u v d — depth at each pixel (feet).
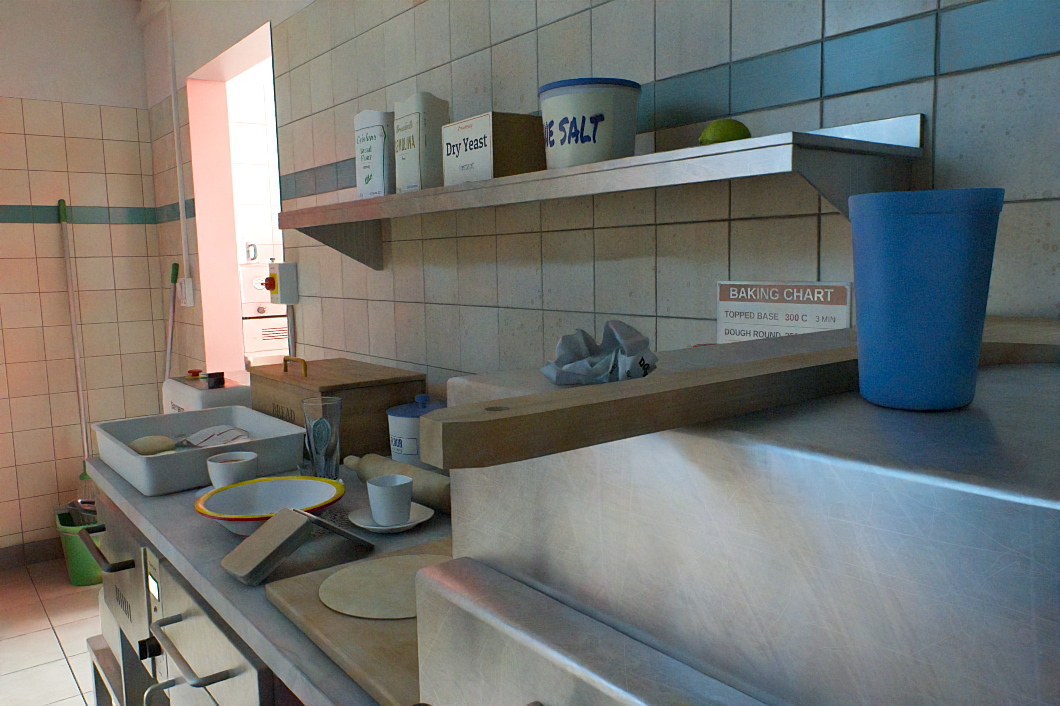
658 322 4.384
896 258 1.187
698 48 4.007
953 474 0.891
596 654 1.238
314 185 7.769
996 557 0.854
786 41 3.618
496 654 1.385
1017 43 2.890
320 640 2.755
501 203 3.950
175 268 11.685
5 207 11.314
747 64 3.791
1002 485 0.850
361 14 6.719
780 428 1.136
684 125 4.130
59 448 11.954
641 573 1.284
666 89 4.193
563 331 5.023
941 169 3.136
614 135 3.816
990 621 0.865
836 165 2.892
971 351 1.197
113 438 5.102
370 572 3.262
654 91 4.266
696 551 1.188
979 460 0.940
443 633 1.524
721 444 1.133
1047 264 2.877
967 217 1.146
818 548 1.024
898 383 1.220
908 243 1.176
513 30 5.148
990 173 2.998
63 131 11.670
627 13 4.363
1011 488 0.842
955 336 1.183
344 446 5.305
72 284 11.689
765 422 1.178
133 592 4.843
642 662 1.210
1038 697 0.834
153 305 12.589
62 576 11.341
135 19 12.087
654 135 4.292
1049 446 0.999
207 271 10.983
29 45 11.337
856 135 3.356
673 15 4.114
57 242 11.733
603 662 1.213
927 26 3.130
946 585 0.899
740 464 1.110
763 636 1.105
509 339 5.480
